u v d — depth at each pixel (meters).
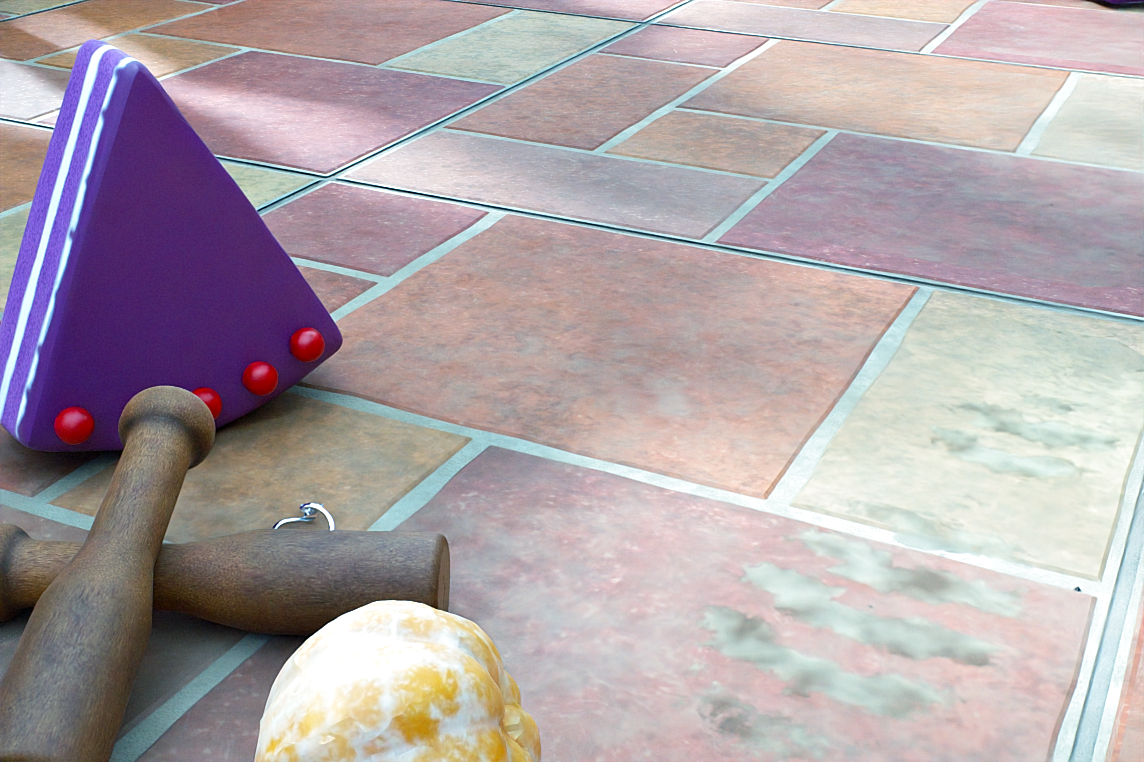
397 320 0.627
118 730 0.360
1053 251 0.709
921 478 0.508
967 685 0.404
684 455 0.521
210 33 1.114
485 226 0.737
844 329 0.623
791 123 0.912
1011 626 0.429
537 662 0.411
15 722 0.338
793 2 1.241
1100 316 0.643
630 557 0.460
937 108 0.942
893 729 0.387
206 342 0.512
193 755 0.375
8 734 0.335
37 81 0.979
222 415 0.527
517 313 0.635
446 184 0.794
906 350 0.604
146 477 0.413
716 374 0.582
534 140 0.871
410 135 0.880
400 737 0.295
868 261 0.695
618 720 0.389
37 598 0.417
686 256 0.699
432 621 0.317
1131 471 0.516
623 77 1.007
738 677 0.406
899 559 0.461
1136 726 0.389
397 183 0.794
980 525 0.480
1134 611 0.439
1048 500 0.495
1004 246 0.715
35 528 0.473
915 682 0.405
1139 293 0.662
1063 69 1.046
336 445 0.525
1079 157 0.848
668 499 0.493
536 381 0.574
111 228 0.476
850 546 0.464
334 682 0.301
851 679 0.403
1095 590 0.449
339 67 1.024
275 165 0.824
